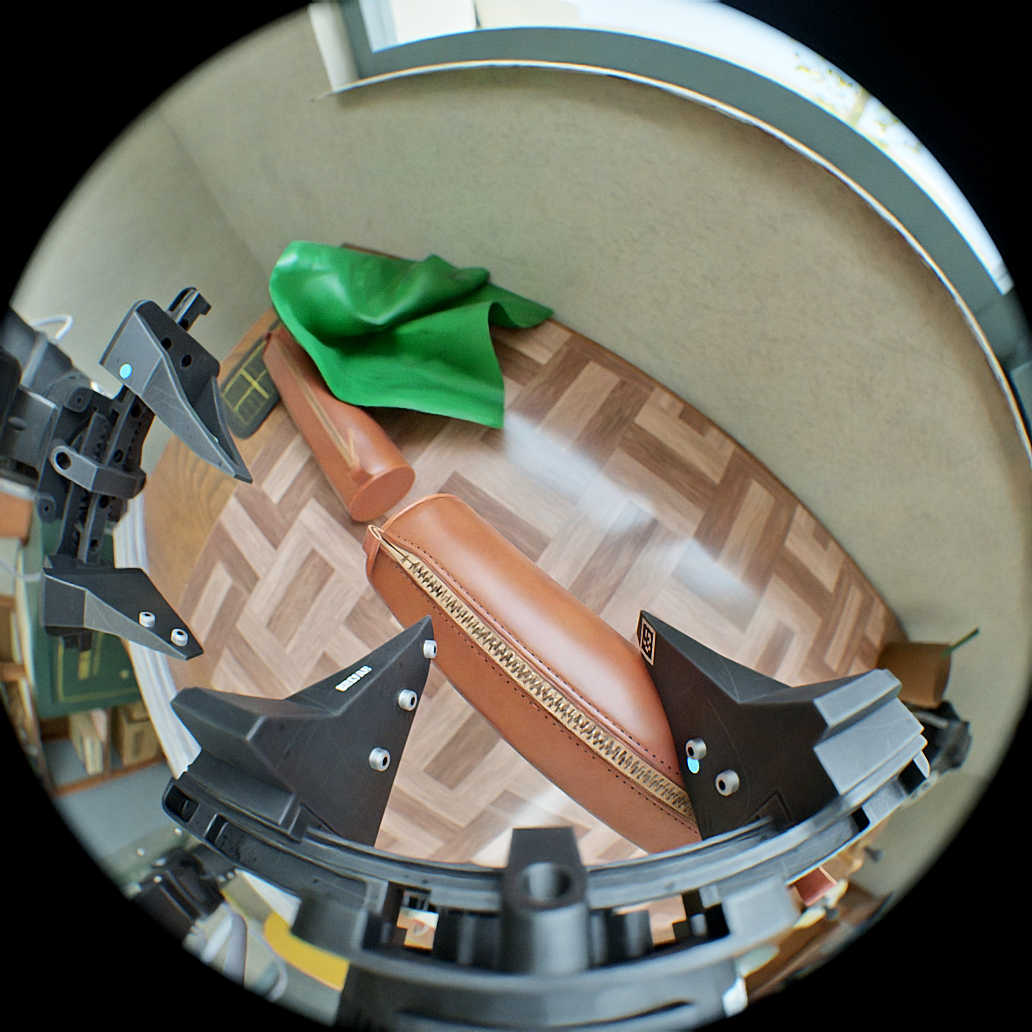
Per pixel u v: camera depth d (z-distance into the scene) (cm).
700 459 27.5
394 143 17.3
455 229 27.0
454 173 19.6
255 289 69.4
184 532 26.8
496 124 13.2
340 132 16.3
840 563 25.0
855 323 11.3
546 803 21.4
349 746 5.7
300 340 19.9
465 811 21.3
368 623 24.9
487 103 11.4
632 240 18.7
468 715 23.4
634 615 24.9
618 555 25.9
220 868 10.9
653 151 10.9
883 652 21.8
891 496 17.1
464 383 28.9
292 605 25.2
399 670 8.4
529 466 27.4
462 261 31.5
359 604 25.3
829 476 22.7
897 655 19.2
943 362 6.7
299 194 28.8
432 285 26.0
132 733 53.9
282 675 23.8
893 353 10.1
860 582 24.4
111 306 28.0
